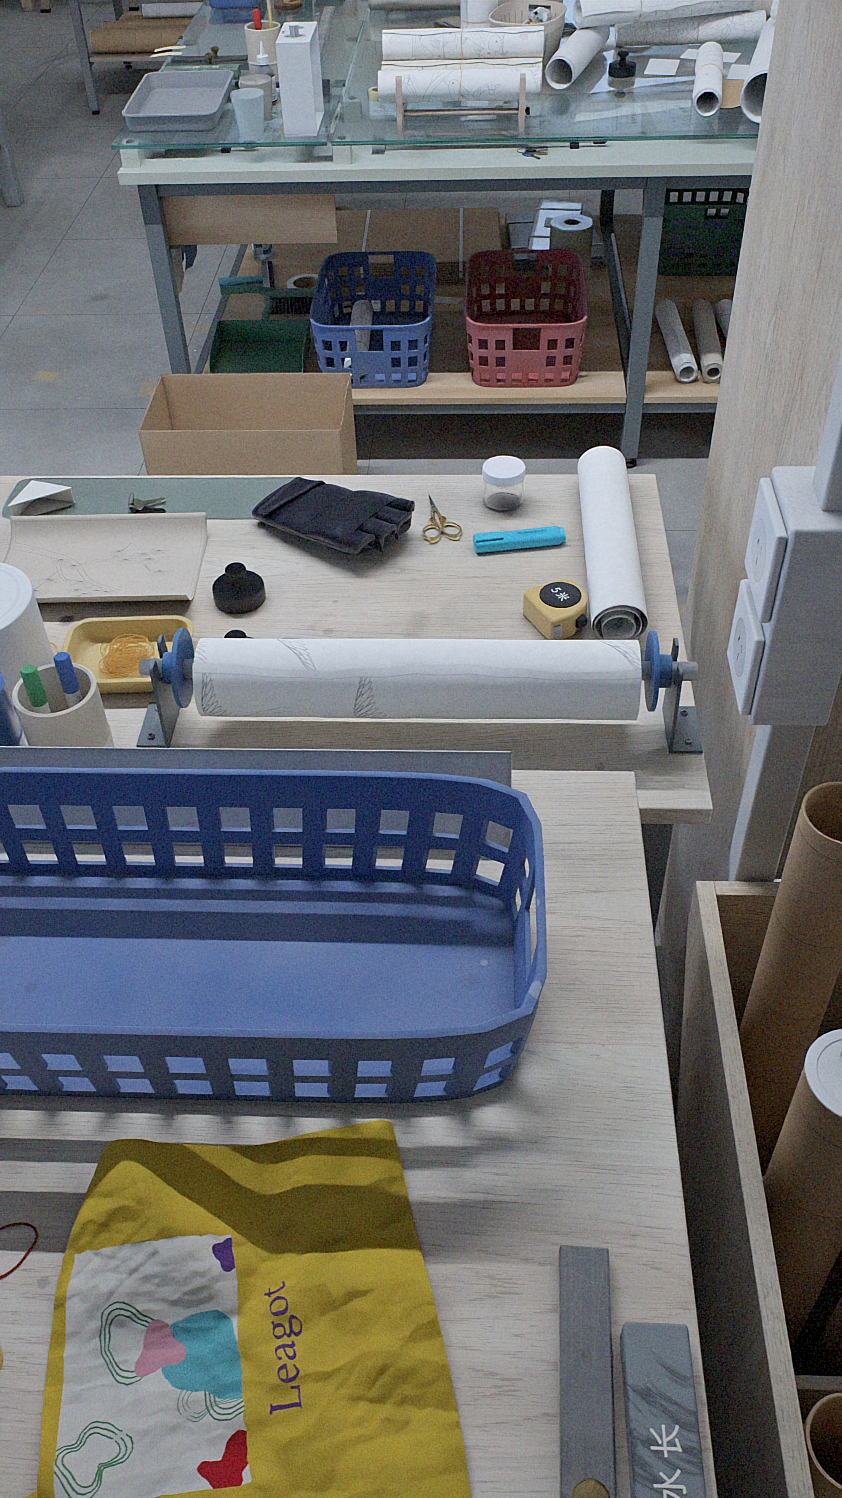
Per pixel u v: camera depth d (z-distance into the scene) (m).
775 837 1.182
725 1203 1.060
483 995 0.941
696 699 1.750
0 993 0.956
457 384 3.078
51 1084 0.875
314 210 2.766
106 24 5.285
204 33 3.207
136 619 1.445
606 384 3.054
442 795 0.969
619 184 2.665
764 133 1.352
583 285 3.082
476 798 0.964
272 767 1.041
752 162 2.587
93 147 5.010
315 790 0.976
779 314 1.274
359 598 1.506
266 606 1.500
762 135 1.362
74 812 1.061
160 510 1.652
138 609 1.504
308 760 1.037
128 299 3.962
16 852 1.033
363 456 3.226
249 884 1.027
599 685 1.235
